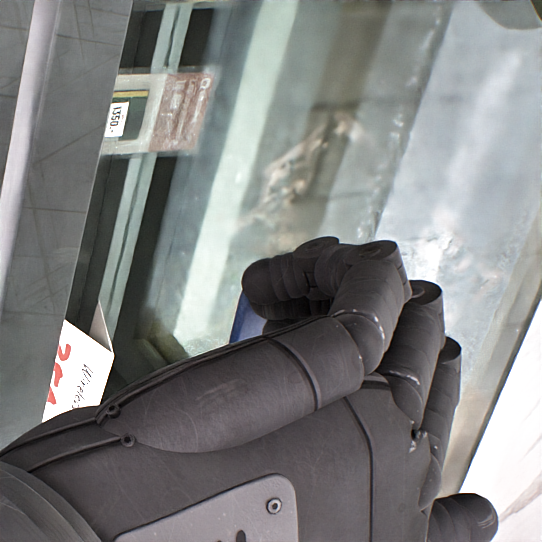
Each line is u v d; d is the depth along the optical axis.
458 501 0.360
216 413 0.288
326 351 0.294
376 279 0.314
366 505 0.304
